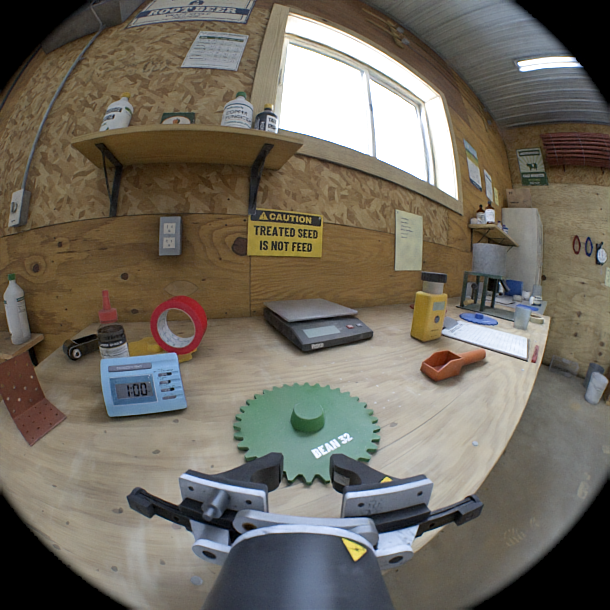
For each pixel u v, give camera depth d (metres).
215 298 0.631
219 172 0.567
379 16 0.630
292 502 0.124
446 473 0.130
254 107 0.543
